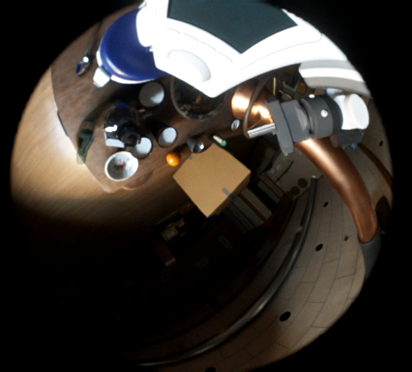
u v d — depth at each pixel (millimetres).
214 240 4433
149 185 1706
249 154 4197
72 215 846
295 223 2432
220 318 1184
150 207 2148
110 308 1721
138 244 3042
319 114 100
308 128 134
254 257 2967
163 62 62
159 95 248
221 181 1624
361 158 623
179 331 1102
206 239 4425
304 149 235
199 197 1718
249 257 3272
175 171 1930
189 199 3258
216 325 1006
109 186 436
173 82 312
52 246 551
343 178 146
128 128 125
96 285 2016
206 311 1674
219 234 4582
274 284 1062
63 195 645
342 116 70
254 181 5161
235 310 1226
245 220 4055
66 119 136
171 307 2564
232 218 4710
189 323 1370
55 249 616
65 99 93
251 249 3794
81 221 1019
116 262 2828
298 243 1442
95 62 87
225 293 2107
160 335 981
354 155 907
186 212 3118
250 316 758
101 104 206
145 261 3531
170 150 574
